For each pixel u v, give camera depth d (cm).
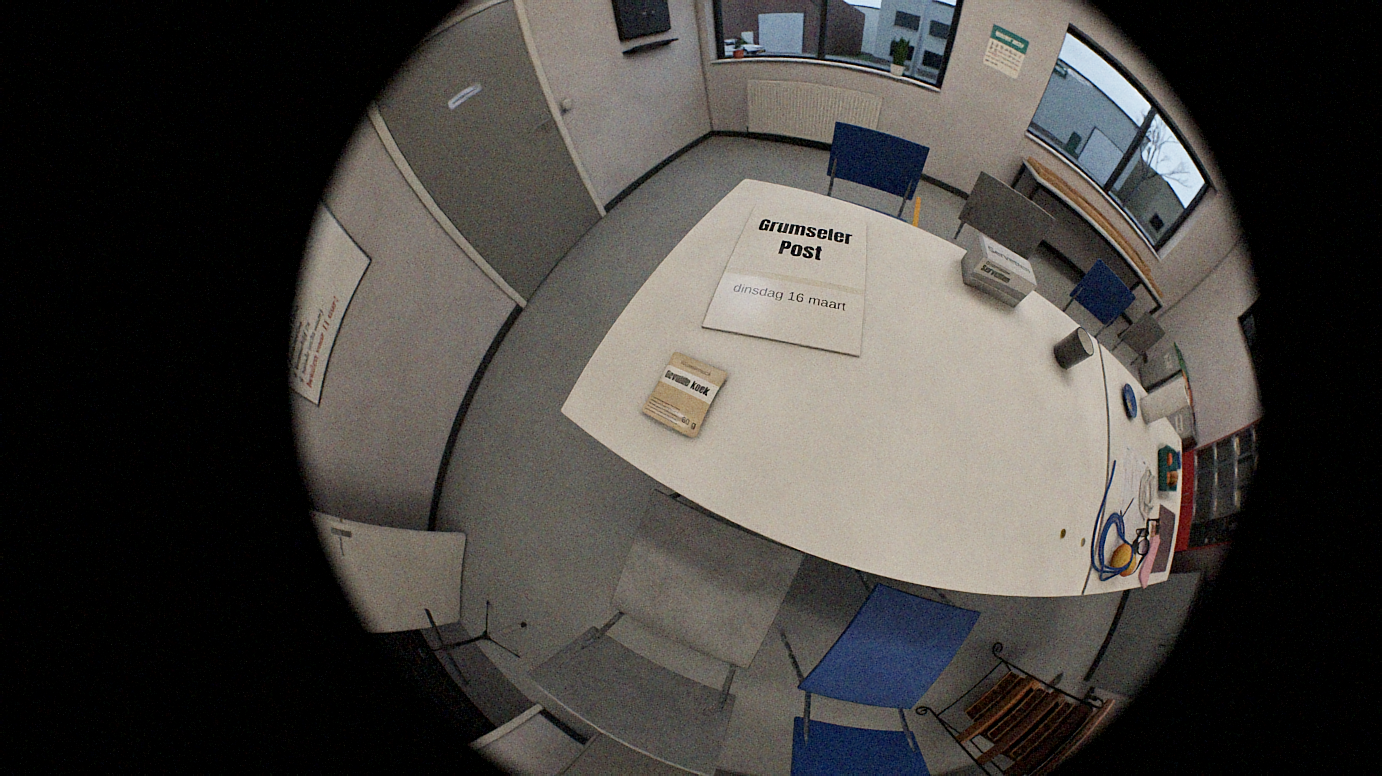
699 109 199.0
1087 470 36.2
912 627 47.4
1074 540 30.1
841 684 40.7
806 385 45.4
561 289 149.9
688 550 57.8
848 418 43.3
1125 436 37.8
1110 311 70.3
